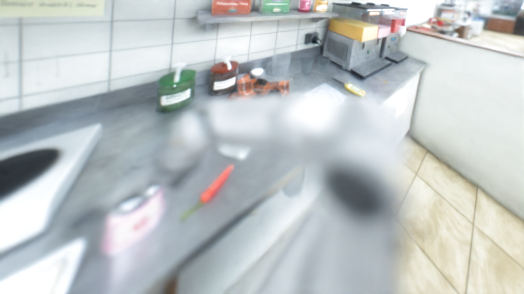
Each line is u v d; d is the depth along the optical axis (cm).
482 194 96.3
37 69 47.5
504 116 93.6
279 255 25.1
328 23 128.0
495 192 94.4
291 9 101.8
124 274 26.1
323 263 13.0
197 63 73.7
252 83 78.0
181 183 23.9
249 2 71.4
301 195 61.6
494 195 94.6
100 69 55.3
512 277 67.5
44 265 25.8
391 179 10.3
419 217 83.7
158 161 21.5
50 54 48.5
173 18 65.8
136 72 61.1
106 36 55.1
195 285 41.5
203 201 34.8
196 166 22.7
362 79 92.1
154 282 25.8
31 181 32.1
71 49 50.8
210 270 43.9
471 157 103.1
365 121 13.8
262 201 37.9
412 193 93.7
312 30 117.8
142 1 59.4
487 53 100.6
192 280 42.2
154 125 52.7
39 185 31.9
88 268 26.3
